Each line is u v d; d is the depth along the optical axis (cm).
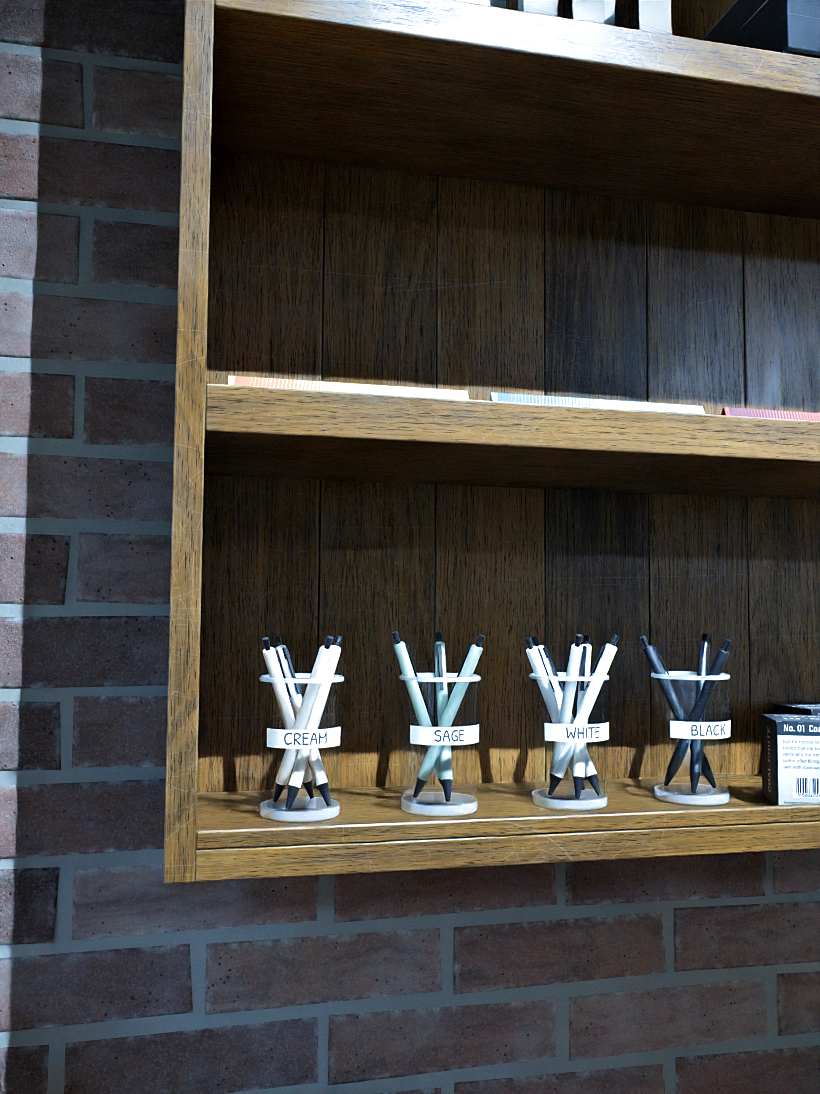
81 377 80.5
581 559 88.2
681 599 90.3
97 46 82.3
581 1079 86.4
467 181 88.0
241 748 80.2
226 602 80.6
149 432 81.2
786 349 94.6
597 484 84.6
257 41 67.1
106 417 80.5
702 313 92.7
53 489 79.4
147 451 81.4
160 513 81.2
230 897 80.5
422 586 84.6
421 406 64.7
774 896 92.2
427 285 86.5
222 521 81.0
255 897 81.0
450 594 85.1
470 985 84.5
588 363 89.6
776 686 92.0
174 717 59.7
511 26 68.0
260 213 83.4
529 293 88.7
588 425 67.5
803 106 75.0
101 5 82.6
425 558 84.8
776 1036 91.3
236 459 72.5
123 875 78.6
